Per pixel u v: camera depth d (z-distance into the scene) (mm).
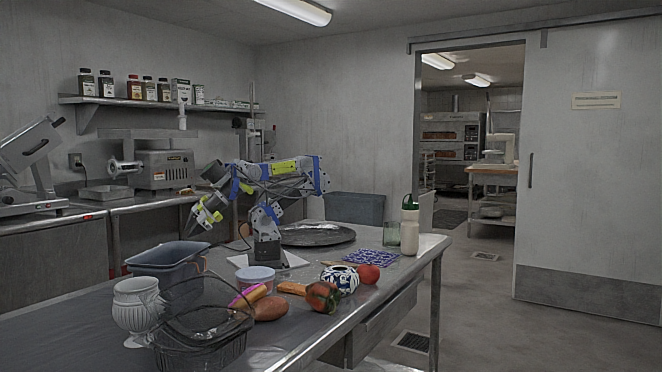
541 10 3105
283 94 4374
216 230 4199
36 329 952
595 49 2920
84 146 3039
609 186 2960
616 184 2938
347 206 3797
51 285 2206
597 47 2913
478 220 5258
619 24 2839
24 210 2141
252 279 1113
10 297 2051
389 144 3826
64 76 2897
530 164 3147
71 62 2931
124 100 2965
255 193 3615
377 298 1150
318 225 1963
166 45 3574
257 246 1376
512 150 5081
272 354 840
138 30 3346
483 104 8946
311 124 4235
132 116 3345
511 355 2535
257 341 892
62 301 1107
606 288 3033
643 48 2788
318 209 4299
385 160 3862
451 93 9262
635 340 2729
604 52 2896
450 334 2794
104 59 3126
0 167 2081
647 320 2930
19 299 2085
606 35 2881
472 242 5128
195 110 3842
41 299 2170
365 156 3962
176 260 1159
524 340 2718
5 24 2594
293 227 1940
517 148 8641
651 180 2837
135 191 3139
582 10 2978
